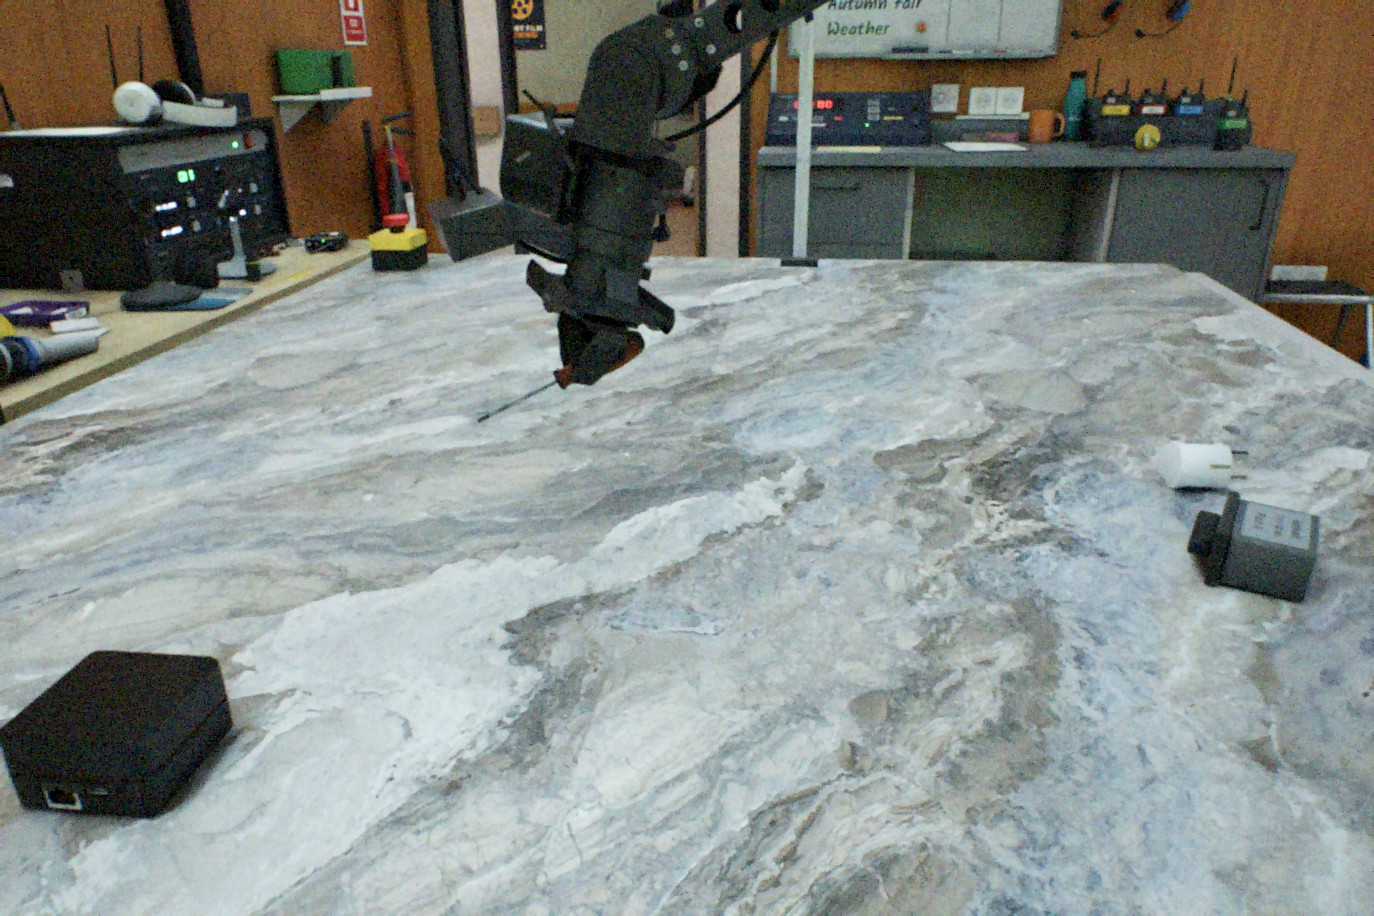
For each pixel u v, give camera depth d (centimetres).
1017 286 140.6
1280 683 52.1
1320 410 91.2
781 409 93.1
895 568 64.2
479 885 40.0
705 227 512.2
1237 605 59.5
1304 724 48.9
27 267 172.8
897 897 39.2
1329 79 308.4
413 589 62.4
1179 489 75.2
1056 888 39.5
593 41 828.8
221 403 96.6
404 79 349.1
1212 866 40.5
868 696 51.5
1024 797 44.4
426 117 353.8
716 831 42.7
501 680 53.2
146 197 158.2
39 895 39.8
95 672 46.9
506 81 498.6
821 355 109.6
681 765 46.6
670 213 784.8
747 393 97.6
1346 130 313.1
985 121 324.6
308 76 265.8
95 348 135.8
